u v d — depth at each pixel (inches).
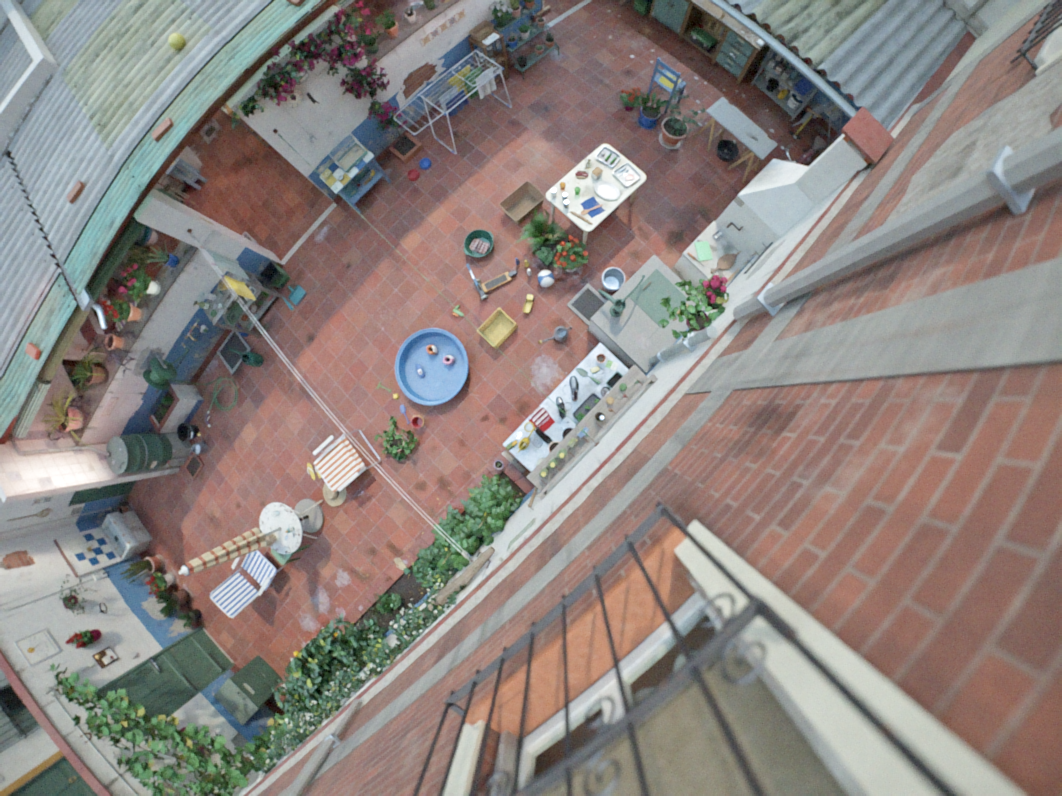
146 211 112.35
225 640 198.40
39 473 116.84
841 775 13.34
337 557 200.46
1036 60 36.33
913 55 106.72
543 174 205.69
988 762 8.12
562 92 207.06
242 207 204.78
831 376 40.53
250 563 187.85
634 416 118.31
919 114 91.94
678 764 21.71
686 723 24.67
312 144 158.73
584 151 206.18
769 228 148.44
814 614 20.62
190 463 200.80
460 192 205.27
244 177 205.25
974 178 28.97
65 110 103.62
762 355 67.26
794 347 56.69
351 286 203.84
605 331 175.39
